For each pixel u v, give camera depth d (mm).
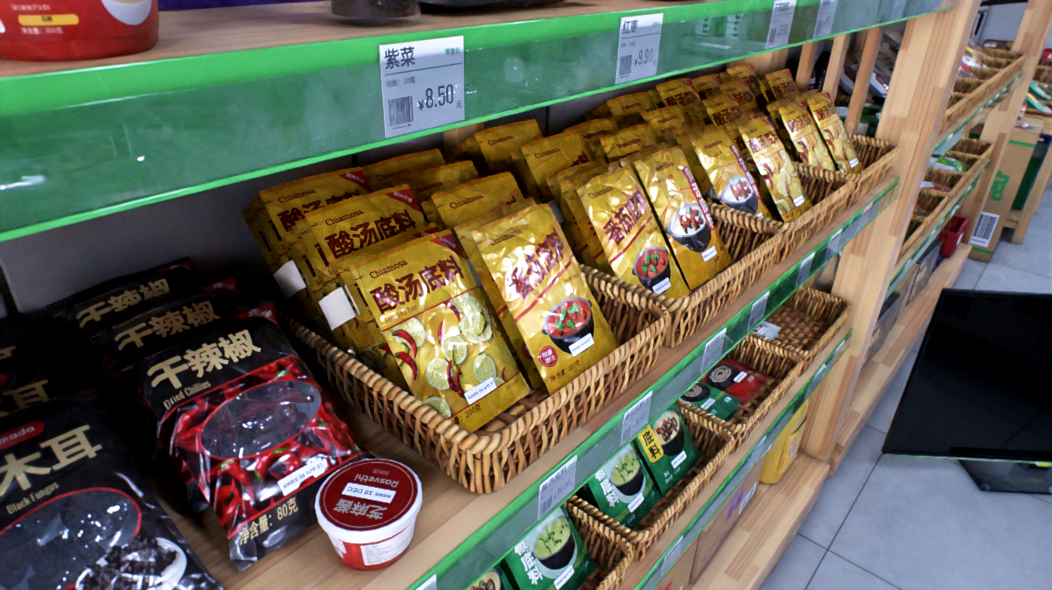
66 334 680
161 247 725
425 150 973
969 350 1773
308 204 724
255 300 839
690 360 802
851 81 1838
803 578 1622
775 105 1306
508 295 707
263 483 531
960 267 3073
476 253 720
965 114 2011
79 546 473
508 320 721
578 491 1048
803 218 1008
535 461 628
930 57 1321
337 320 668
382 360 657
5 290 630
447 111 363
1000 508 1842
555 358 713
